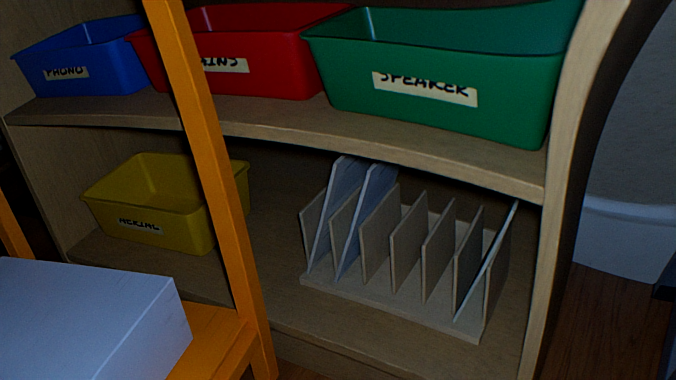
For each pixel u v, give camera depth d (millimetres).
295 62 535
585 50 288
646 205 684
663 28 576
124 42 675
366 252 738
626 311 722
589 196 736
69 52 721
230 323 738
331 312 773
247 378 871
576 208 570
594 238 768
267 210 985
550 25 433
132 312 642
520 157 411
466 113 431
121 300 663
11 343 668
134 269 967
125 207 938
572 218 530
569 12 421
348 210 760
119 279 693
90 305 673
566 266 642
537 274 435
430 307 711
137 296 660
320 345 759
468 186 894
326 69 502
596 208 734
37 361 631
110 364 606
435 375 652
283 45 521
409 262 750
